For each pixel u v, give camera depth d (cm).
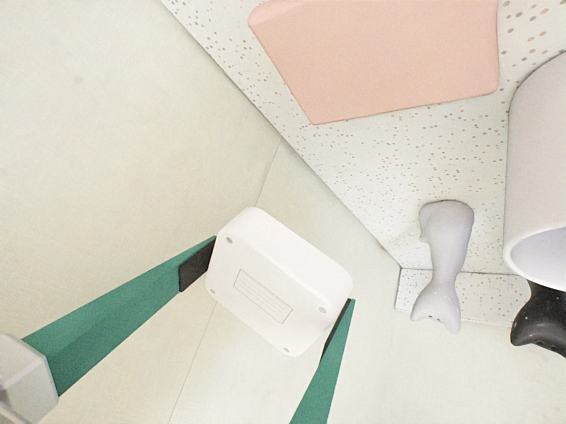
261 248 15.9
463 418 37.0
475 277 42.0
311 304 15.9
